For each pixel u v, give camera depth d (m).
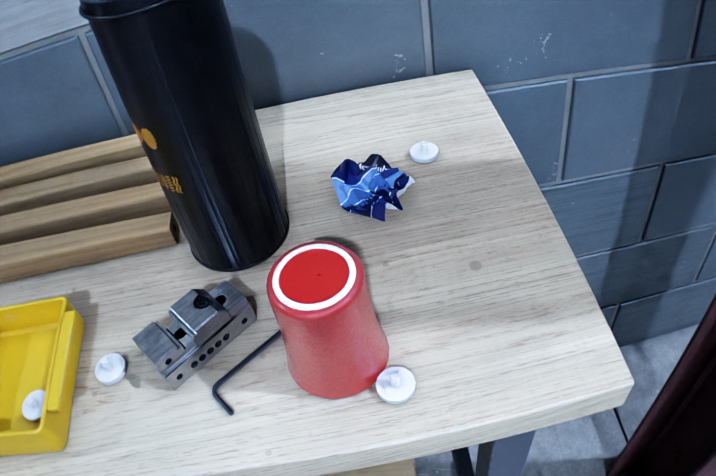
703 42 0.736
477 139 0.622
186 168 0.444
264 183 0.500
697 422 0.853
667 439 0.971
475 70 0.733
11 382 0.469
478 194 0.563
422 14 0.671
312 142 0.655
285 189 0.605
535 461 1.189
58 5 0.578
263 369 0.459
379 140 0.641
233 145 0.449
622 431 1.203
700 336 0.715
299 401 0.435
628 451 1.025
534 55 0.726
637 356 1.323
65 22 0.594
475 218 0.542
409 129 0.648
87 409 0.447
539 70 0.744
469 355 0.443
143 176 0.628
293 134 0.670
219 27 0.394
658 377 1.273
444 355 0.447
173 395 0.450
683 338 1.332
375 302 0.491
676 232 1.058
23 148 0.703
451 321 0.467
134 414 0.441
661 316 1.278
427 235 0.535
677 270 1.148
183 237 0.576
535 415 0.408
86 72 0.645
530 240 0.515
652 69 0.764
